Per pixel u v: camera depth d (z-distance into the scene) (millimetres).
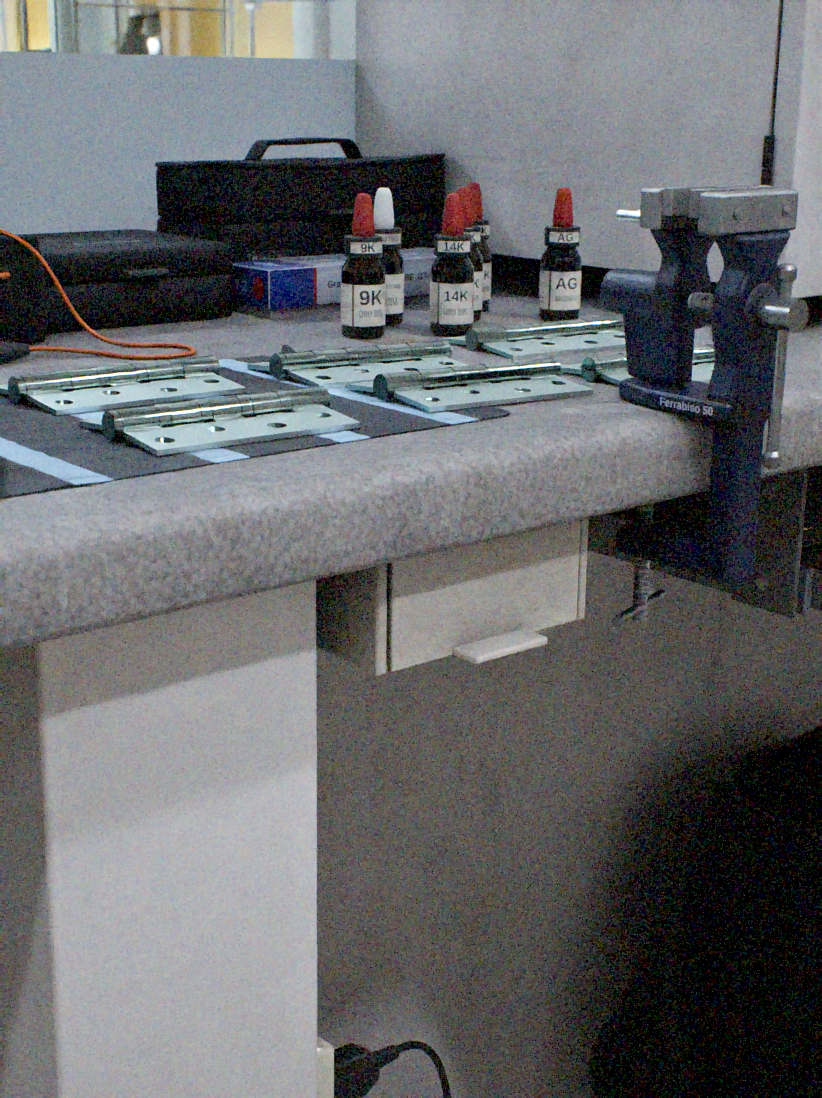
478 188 1064
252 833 692
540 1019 1658
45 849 629
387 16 1216
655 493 753
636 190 1060
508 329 932
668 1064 1529
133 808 649
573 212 1105
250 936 705
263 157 1220
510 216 1152
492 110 1148
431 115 1197
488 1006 1601
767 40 964
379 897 1468
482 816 1534
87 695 623
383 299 962
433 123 1197
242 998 709
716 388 741
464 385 793
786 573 932
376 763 1429
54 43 3480
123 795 645
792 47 952
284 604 676
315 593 686
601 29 1060
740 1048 1471
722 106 997
